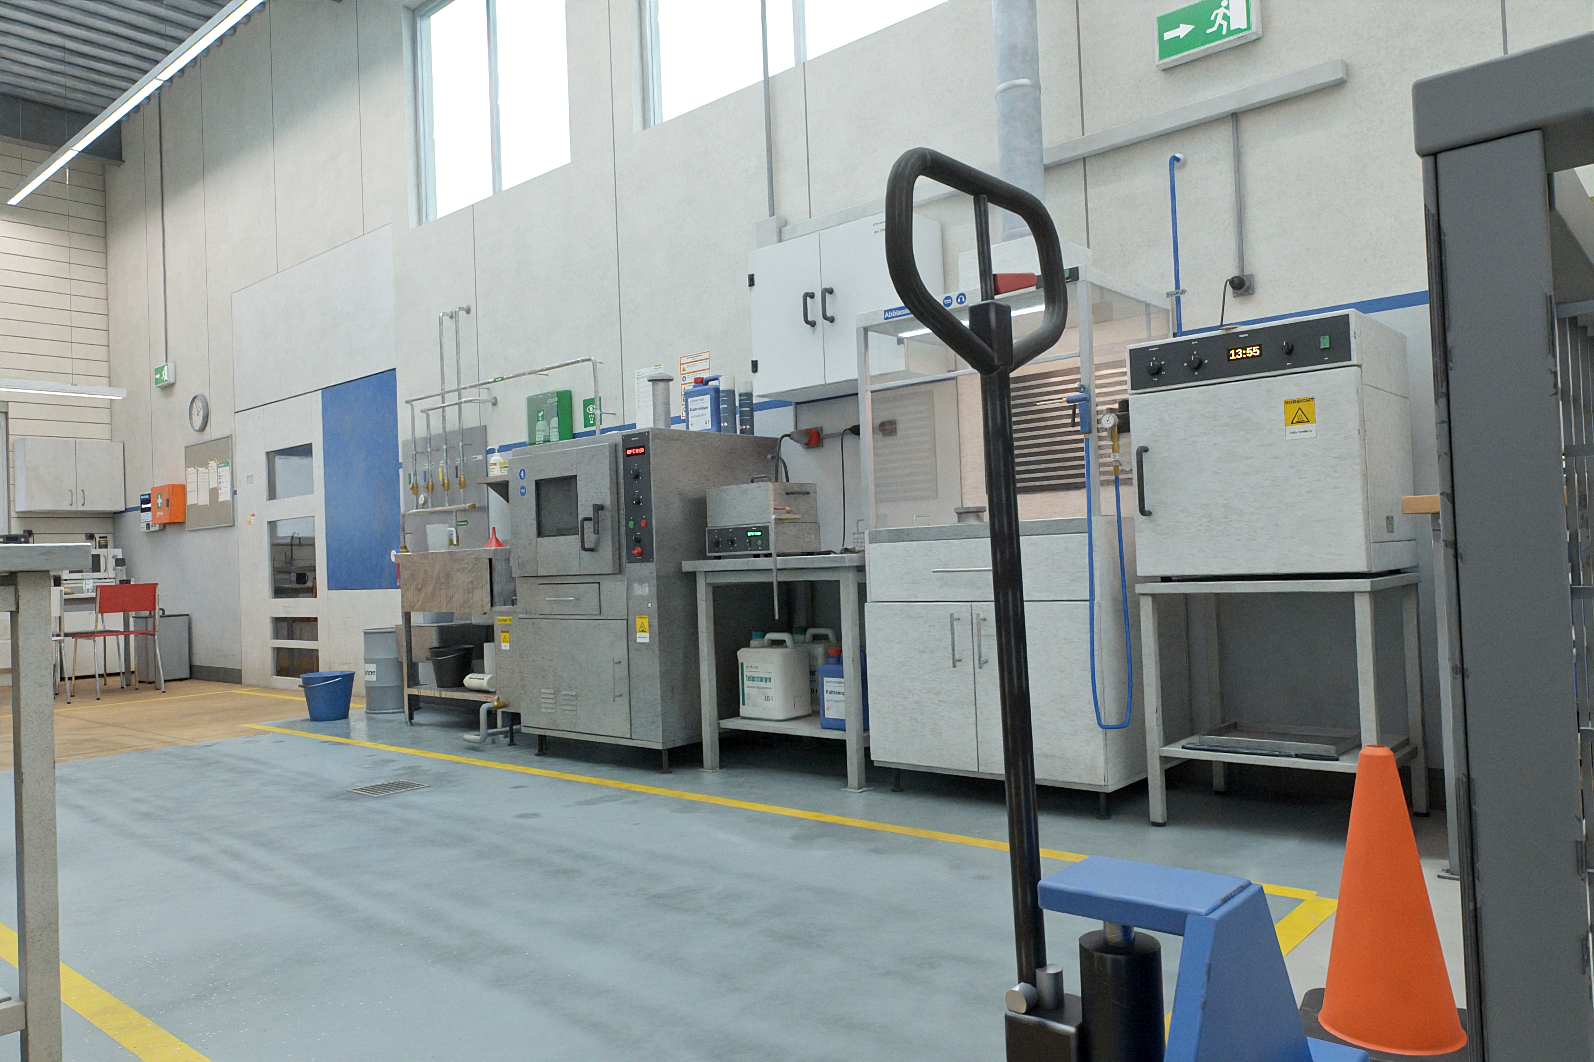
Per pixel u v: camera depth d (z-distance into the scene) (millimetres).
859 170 4532
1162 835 3023
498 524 6232
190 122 9032
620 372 5529
